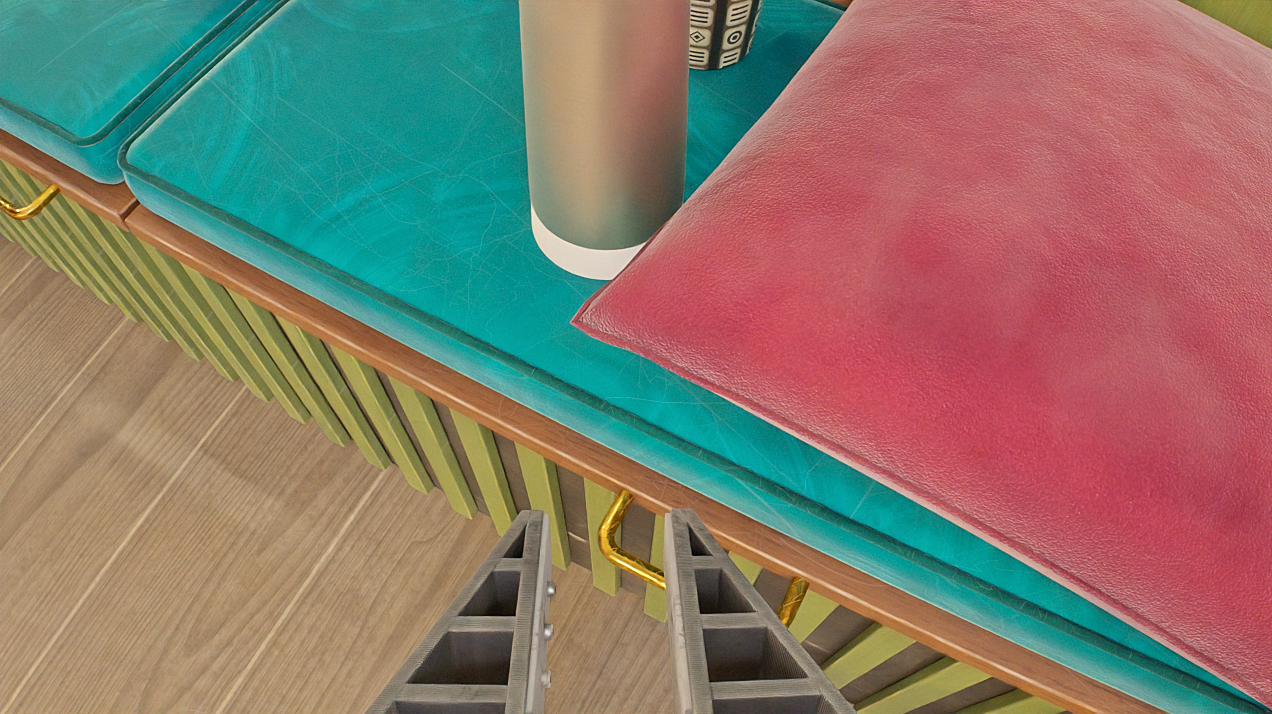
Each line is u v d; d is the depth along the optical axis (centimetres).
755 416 39.3
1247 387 27.5
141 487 84.1
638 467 43.8
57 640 75.2
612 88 32.6
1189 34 36.3
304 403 73.9
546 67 32.6
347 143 47.5
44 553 79.7
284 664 75.7
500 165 46.8
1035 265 29.9
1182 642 28.6
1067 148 32.4
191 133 47.9
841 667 58.1
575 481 56.9
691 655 12.5
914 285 30.3
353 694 74.7
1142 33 35.7
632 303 34.0
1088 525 28.4
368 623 78.1
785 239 32.1
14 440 86.1
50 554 79.7
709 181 35.8
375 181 46.0
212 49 53.7
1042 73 34.6
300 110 48.8
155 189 46.9
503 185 46.0
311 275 44.4
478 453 58.6
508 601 14.6
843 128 34.3
